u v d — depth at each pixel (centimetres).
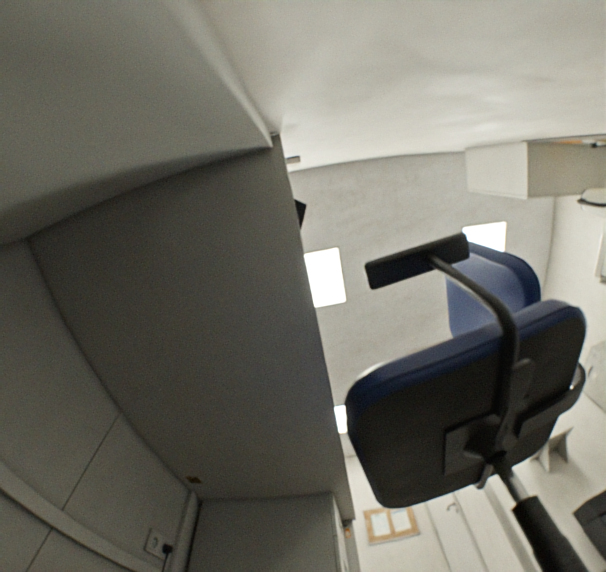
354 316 279.0
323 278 258.9
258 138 35.3
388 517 283.5
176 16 6.6
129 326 61.5
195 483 94.5
